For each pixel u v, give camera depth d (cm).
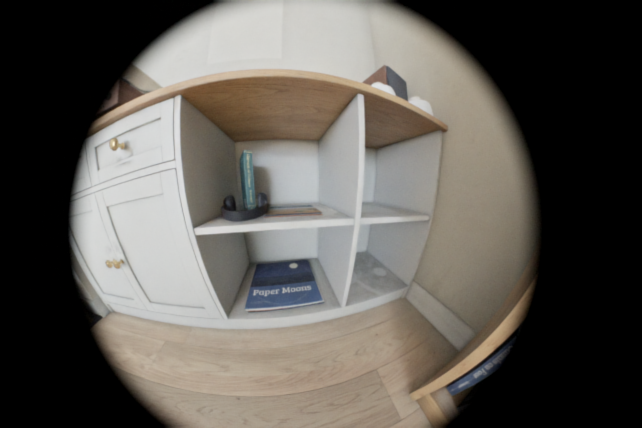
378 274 62.1
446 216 35.1
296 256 79.2
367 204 64.9
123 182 18.7
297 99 27.2
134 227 23.2
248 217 32.9
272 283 55.5
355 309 49.0
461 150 25.6
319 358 33.3
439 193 37.0
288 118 37.4
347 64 48.1
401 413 14.8
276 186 64.4
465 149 24.2
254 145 55.9
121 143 14.9
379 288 52.4
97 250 20.5
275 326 44.2
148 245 25.7
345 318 48.1
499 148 14.6
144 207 22.6
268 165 60.4
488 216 20.7
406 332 36.9
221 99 22.5
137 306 30.0
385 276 59.9
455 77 18.0
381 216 37.2
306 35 38.8
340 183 41.1
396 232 59.1
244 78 17.7
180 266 29.8
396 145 51.2
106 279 24.1
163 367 20.9
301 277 59.9
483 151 19.0
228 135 44.6
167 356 24.6
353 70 49.8
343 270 42.9
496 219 18.5
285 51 41.6
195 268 30.1
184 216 25.5
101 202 17.1
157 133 18.2
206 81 15.9
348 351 34.8
